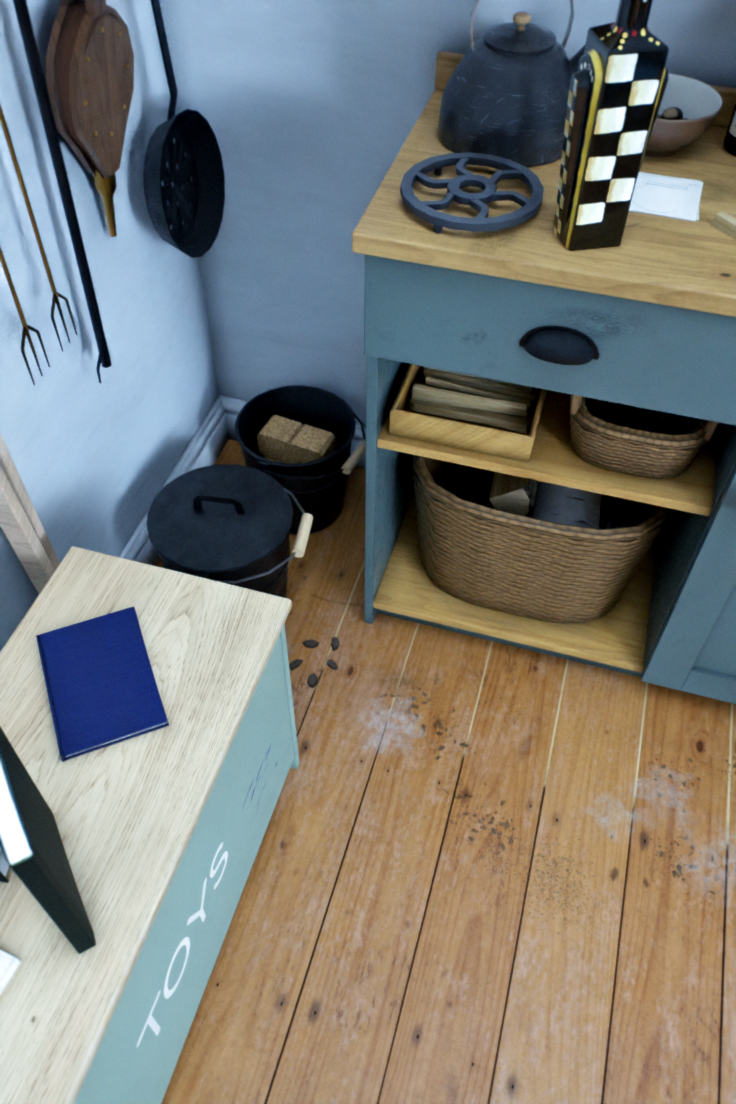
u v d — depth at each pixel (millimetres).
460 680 1713
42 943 940
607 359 1159
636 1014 1340
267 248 1730
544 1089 1276
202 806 1045
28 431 1356
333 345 1859
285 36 1425
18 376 1301
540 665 1737
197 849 1113
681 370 1140
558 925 1422
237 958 1386
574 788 1573
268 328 1875
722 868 1483
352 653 1751
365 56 1413
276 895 1448
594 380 1188
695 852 1500
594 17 1283
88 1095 933
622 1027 1328
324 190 1604
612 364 1162
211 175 1583
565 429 1434
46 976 919
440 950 1396
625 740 1634
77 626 1188
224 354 1965
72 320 1309
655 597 1692
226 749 1090
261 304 1834
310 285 1765
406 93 1437
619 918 1430
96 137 1249
